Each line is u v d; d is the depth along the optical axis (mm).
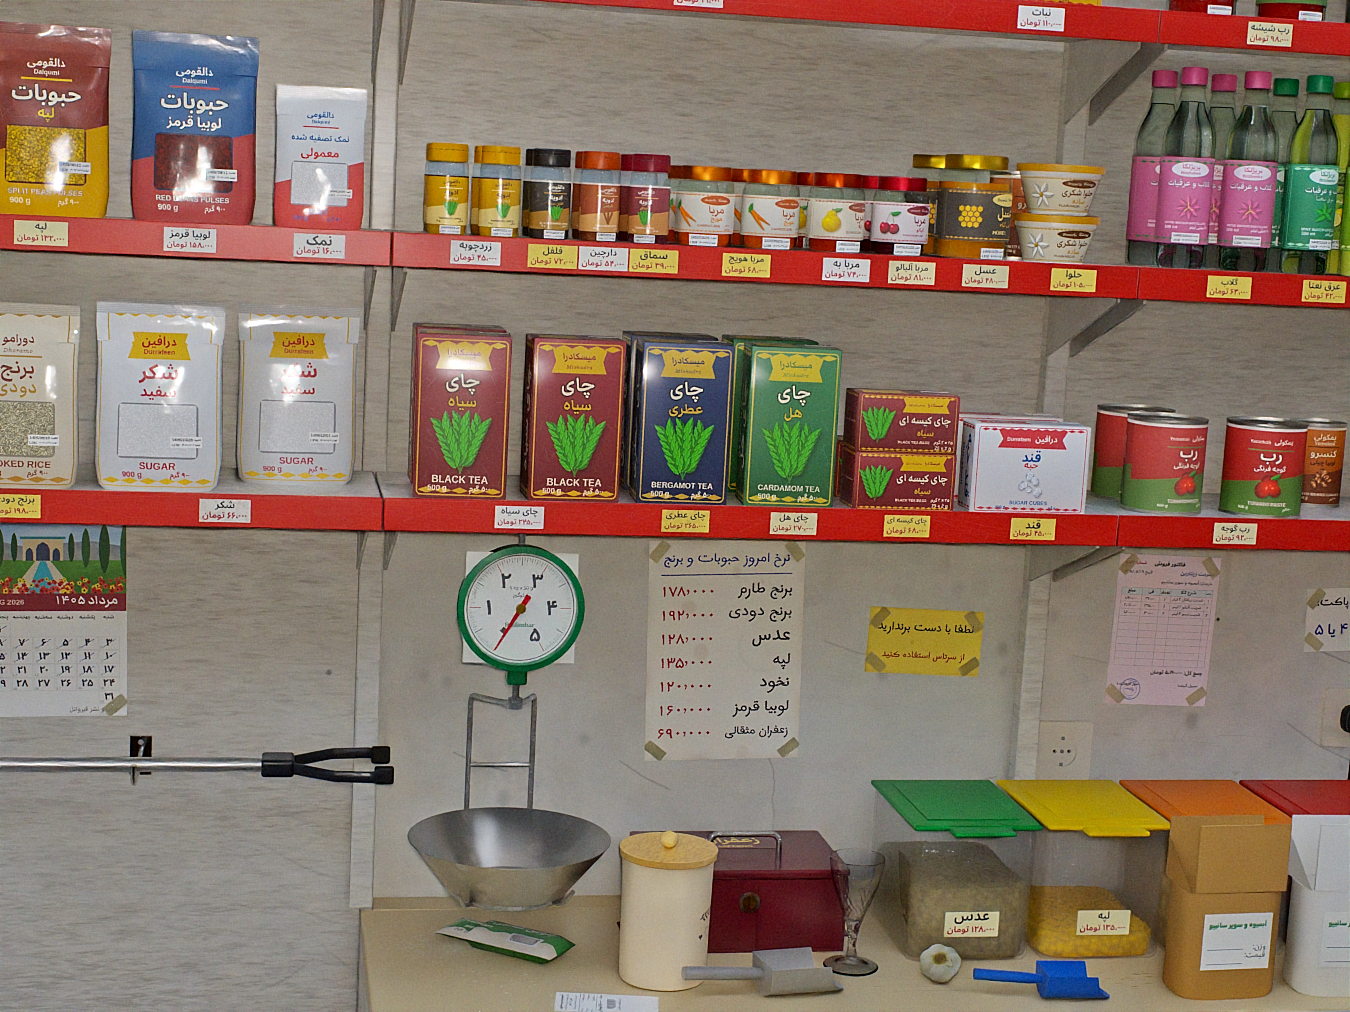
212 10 2585
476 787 2813
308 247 2376
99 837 2716
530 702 2809
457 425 2464
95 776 2703
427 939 2663
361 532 2557
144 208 2374
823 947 2692
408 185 2659
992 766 2941
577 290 2718
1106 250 2836
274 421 2508
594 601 2803
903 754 2914
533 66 2664
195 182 2377
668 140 2709
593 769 2838
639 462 2509
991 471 2585
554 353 2471
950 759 2928
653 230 2464
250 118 2389
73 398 2391
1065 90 2771
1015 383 2842
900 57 2746
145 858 2730
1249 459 2661
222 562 2690
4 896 2705
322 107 2396
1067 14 2492
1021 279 2531
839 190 2759
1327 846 2593
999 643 2914
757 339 2629
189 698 2709
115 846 2721
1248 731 3002
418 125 2650
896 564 2870
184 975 2763
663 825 2868
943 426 2563
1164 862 2770
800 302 2772
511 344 2458
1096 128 2808
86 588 2663
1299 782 2935
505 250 2417
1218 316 2879
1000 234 2546
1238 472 2673
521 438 2734
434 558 2756
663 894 2510
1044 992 2566
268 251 2370
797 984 2521
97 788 2706
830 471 2546
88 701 2685
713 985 2560
